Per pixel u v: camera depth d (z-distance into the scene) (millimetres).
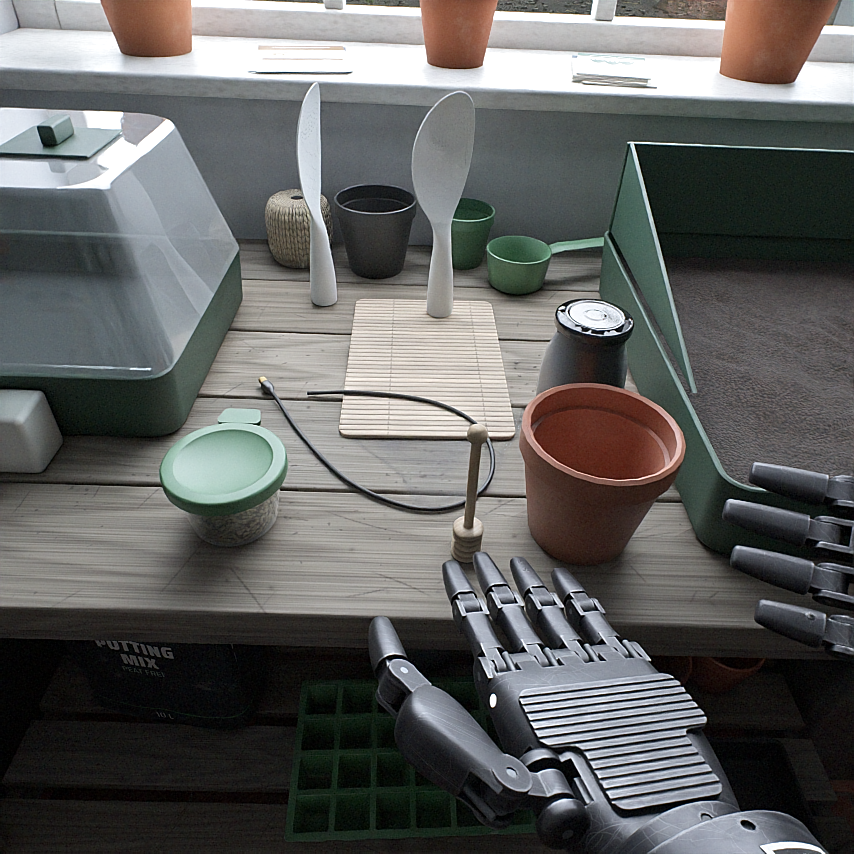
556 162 775
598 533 407
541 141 759
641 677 271
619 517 395
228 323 640
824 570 264
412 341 640
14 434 459
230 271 631
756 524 278
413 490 488
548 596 339
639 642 416
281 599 409
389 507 473
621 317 507
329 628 409
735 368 543
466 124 589
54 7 861
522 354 636
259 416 462
